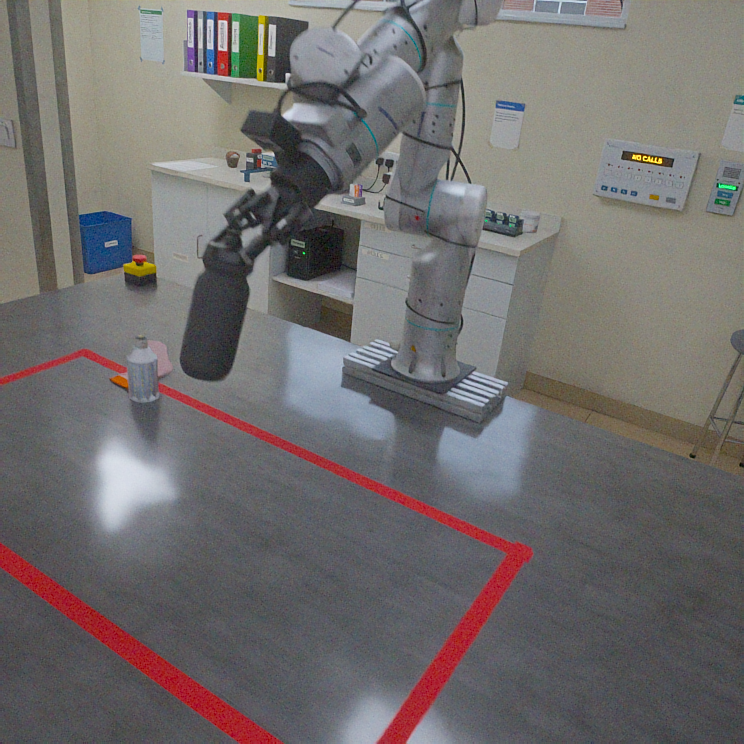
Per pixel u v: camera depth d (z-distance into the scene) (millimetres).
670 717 798
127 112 4487
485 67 3142
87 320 1713
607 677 844
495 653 863
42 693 746
